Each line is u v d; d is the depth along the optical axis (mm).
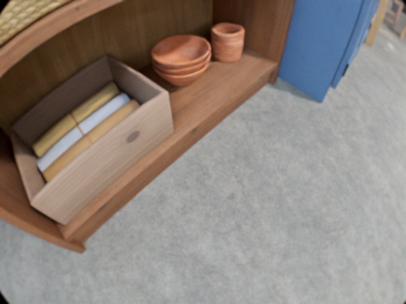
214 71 612
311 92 698
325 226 466
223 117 629
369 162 566
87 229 423
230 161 567
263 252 441
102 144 337
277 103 686
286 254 435
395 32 1584
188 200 509
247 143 598
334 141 607
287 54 667
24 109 383
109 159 372
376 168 553
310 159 571
